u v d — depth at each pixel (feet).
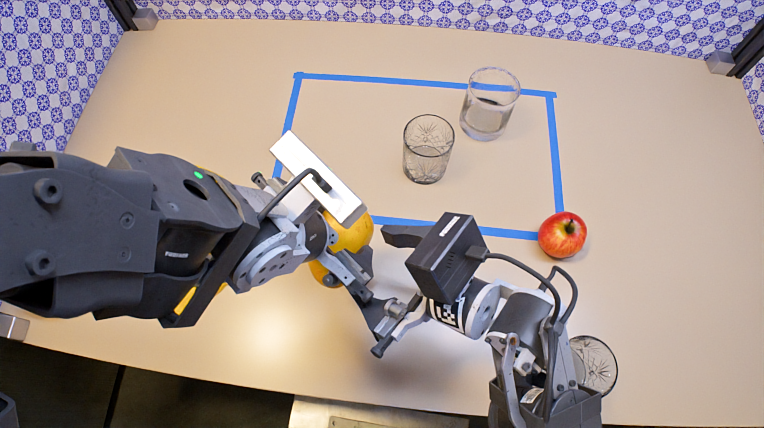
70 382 3.407
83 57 2.493
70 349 1.943
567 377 1.051
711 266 2.033
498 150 2.342
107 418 4.057
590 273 2.042
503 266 2.070
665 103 2.465
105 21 2.639
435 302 1.262
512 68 2.588
